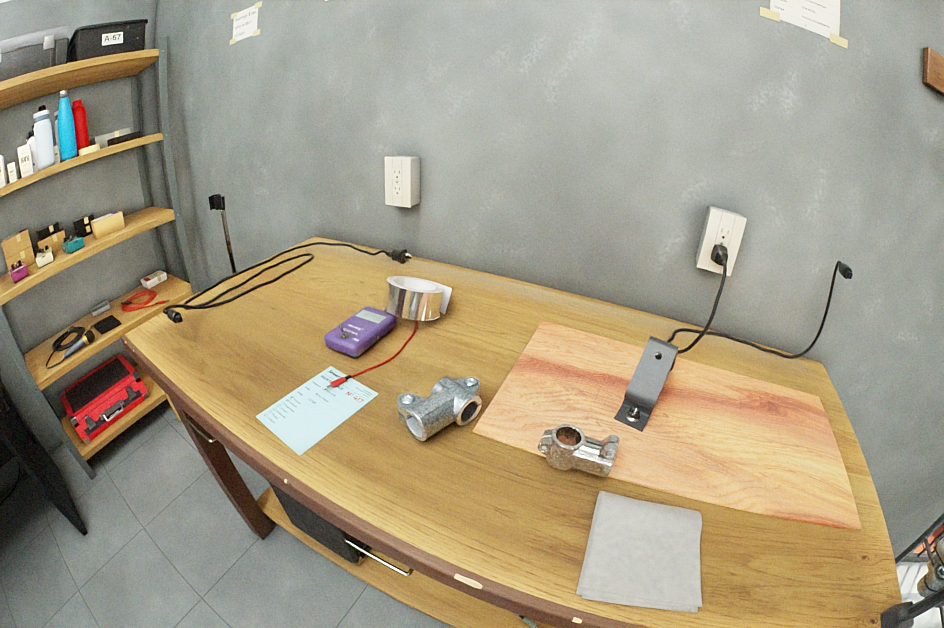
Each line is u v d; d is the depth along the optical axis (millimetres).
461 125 768
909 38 256
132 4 829
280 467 402
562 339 673
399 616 857
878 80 345
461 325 703
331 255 969
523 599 293
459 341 658
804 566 274
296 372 557
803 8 362
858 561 252
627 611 275
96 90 889
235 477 869
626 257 754
